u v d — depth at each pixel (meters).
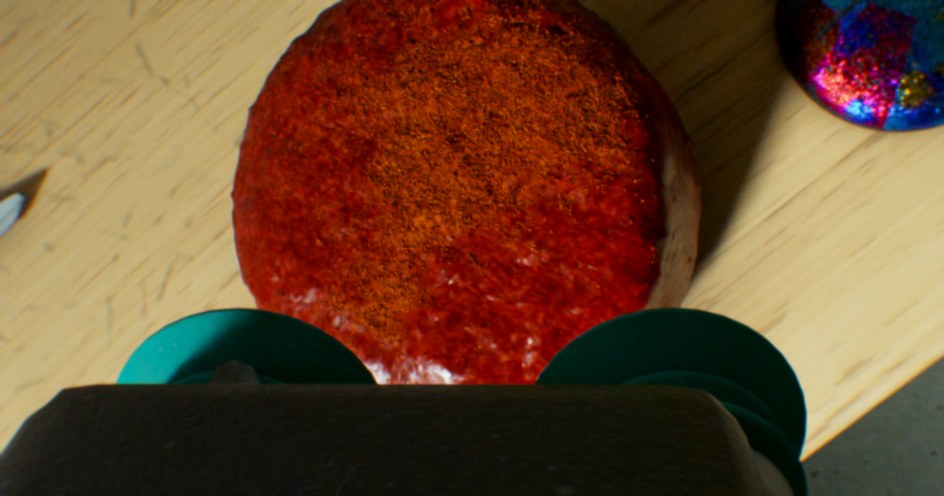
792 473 0.107
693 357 0.114
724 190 0.241
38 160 0.277
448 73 0.192
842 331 0.234
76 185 0.275
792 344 0.236
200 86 0.270
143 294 0.268
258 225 0.198
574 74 0.188
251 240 0.199
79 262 0.272
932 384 1.050
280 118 0.200
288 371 0.115
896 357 0.231
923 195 0.233
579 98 0.187
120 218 0.271
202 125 0.269
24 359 0.273
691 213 0.212
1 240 0.278
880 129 0.232
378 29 0.196
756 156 0.241
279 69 0.203
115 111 0.274
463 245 0.188
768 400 0.116
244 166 0.203
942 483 1.040
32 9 0.282
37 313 0.274
